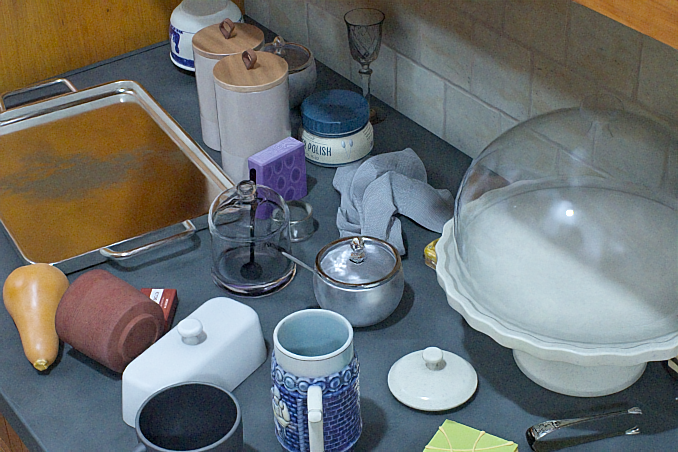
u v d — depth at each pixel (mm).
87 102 1735
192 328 1223
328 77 1783
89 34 1816
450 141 1624
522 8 1418
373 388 1258
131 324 1251
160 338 1305
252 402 1247
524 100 1472
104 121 1691
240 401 1249
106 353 1247
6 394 1269
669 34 801
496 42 1477
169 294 1365
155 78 1797
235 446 1100
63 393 1267
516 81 1472
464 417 1221
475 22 1496
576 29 1358
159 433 1150
